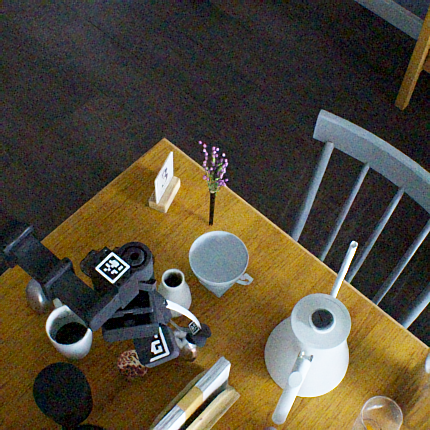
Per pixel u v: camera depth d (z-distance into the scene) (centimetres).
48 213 223.5
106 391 121.3
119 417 119.2
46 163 232.6
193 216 138.7
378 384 123.3
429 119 246.5
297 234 160.4
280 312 129.5
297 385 106.5
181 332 119.3
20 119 241.1
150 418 119.3
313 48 260.8
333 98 249.5
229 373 123.6
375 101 249.5
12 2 268.7
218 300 130.3
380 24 268.4
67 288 88.1
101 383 122.0
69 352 117.5
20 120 240.9
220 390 118.4
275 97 248.8
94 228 136.7
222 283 122.1
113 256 88.8
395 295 213.3
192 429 110.2
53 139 237.4
